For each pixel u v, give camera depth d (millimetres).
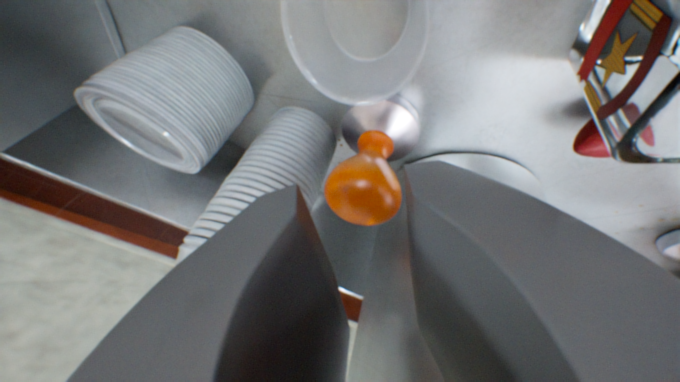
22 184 161
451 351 60
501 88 120
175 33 137
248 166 137
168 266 188
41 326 145
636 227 177
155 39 134
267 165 138
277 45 135
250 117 196
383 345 115
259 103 179
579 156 140
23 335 140
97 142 179
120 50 168
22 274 148
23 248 152
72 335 150
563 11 90
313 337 58
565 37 96
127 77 112
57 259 158
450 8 98
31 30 116
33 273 151
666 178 136
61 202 167
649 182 142
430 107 141
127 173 182
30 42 118
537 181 157
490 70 114
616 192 155
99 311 160
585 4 86
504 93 122
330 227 261
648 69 57
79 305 156
